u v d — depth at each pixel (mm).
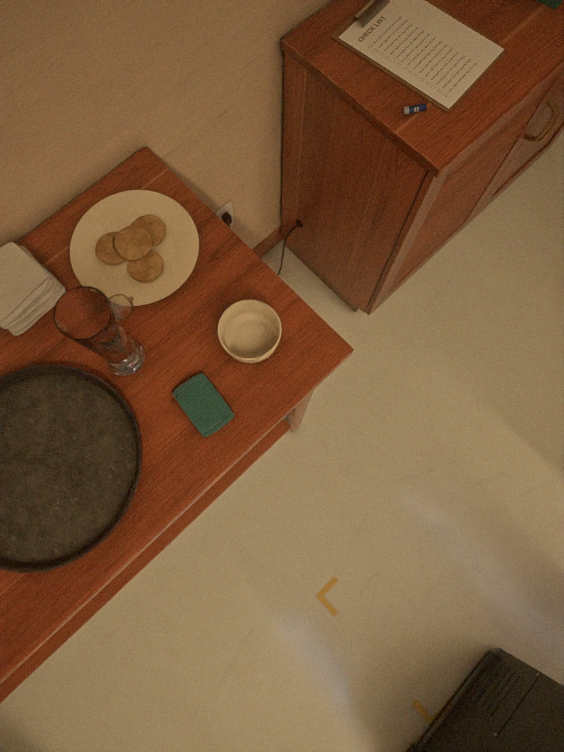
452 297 1890
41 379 912
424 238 1491
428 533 1659
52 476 864
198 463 873
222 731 1505
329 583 1617
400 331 1854
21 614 808
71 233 998
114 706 1524
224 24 989
